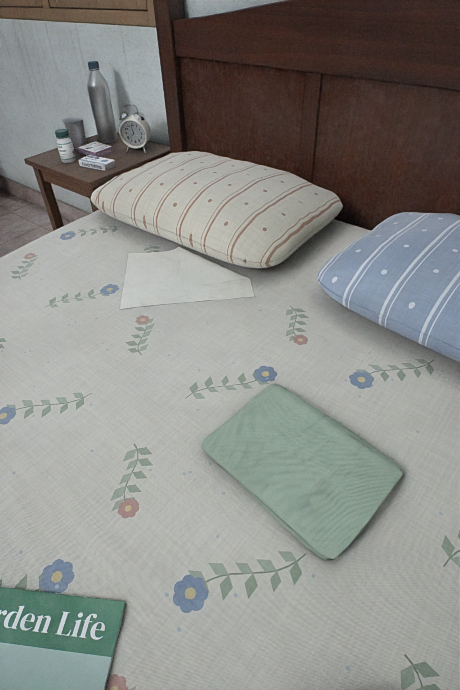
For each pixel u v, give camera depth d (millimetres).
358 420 666
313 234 1024
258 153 1284
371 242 850
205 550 527
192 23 1175
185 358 783
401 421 661
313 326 836
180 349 801
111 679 435
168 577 507
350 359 766
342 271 811
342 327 827
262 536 539
